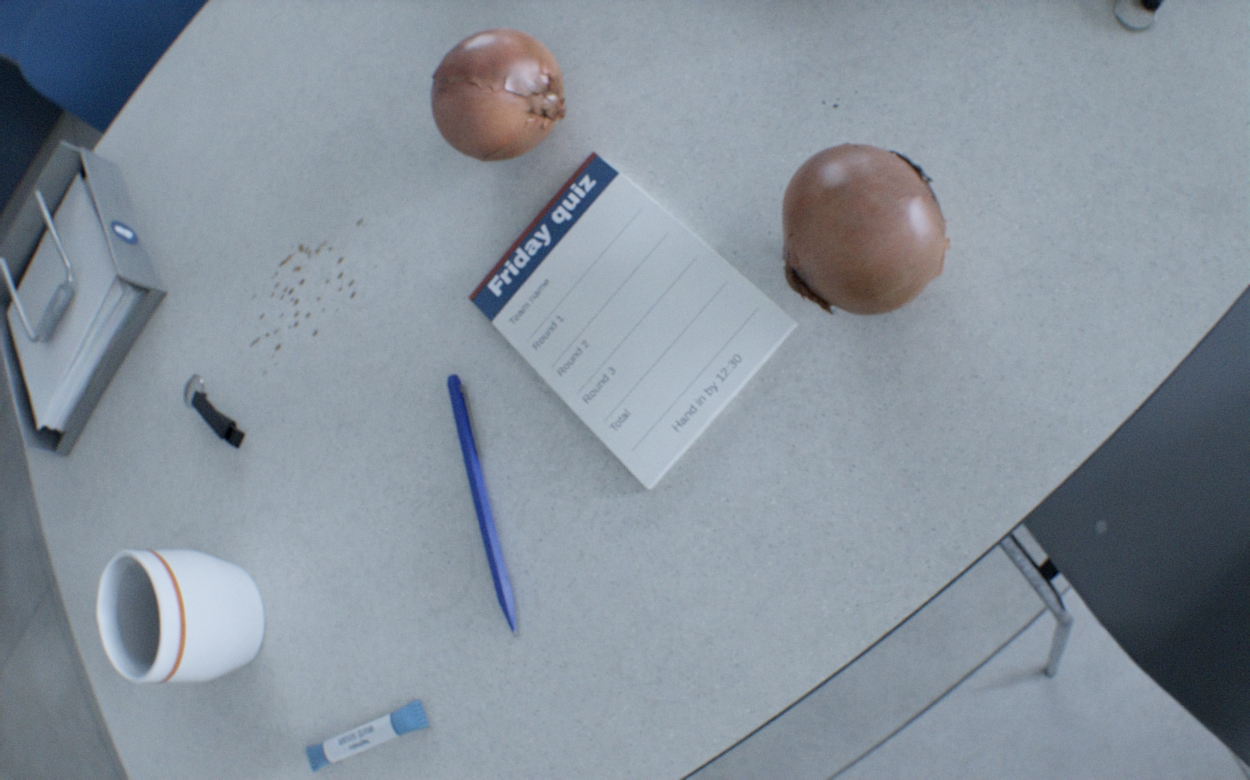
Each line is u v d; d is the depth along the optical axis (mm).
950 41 380
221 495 495
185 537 503
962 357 351
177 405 529
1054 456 328
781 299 387
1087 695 899
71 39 736
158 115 620
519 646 400
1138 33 343
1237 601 447
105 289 536
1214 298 310
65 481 577
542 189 446
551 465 412
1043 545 578
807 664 349
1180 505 541
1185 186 323
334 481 461
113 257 521
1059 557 571
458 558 421
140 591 438
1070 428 328
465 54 390
